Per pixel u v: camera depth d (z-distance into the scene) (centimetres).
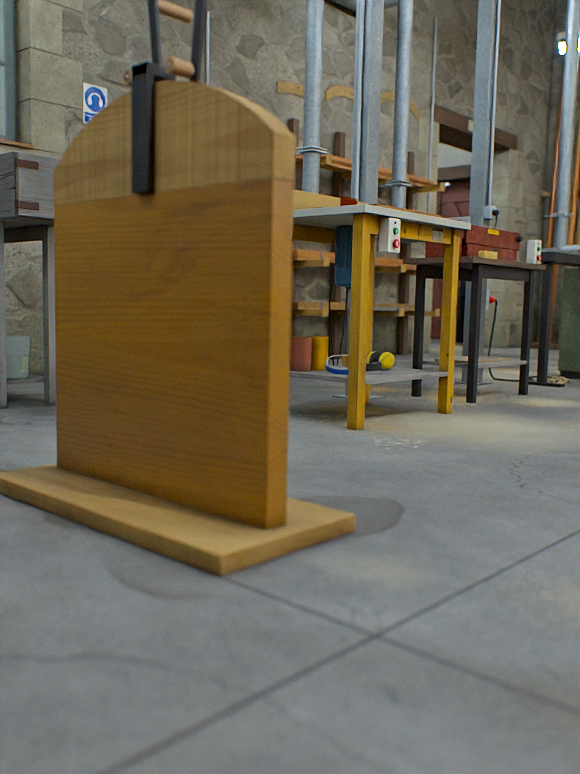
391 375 327.7
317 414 344.3
